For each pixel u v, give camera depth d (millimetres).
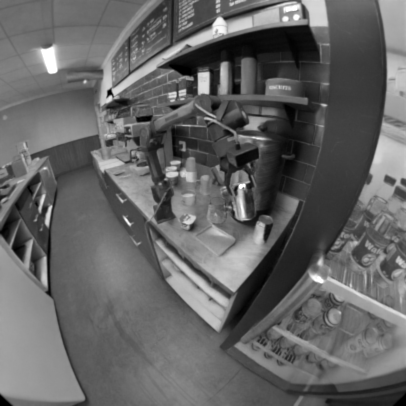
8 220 797
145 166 1252
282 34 338
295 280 185
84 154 4348
